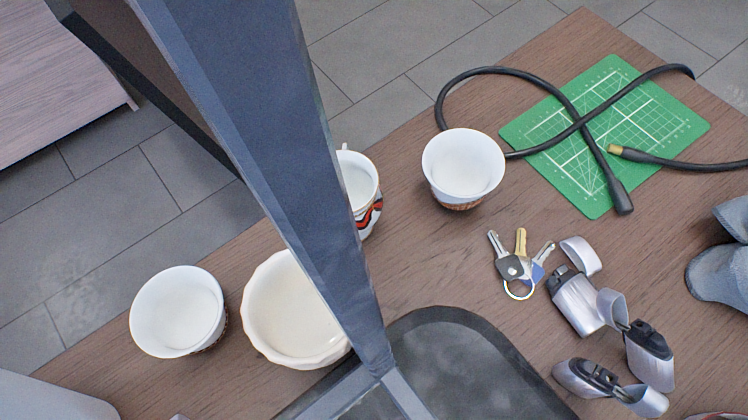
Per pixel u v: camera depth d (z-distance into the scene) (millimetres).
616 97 493
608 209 447
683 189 454
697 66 1499
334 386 337
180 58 61
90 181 1378
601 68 522
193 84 66
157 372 393
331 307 169
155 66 783
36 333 1183
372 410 347
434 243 437
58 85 1258
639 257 425
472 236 439
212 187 1356
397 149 485
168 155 1410
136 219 1317
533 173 467
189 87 69
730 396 372
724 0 1624
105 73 1317
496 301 411
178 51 60
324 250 127
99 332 410
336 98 1486
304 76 76
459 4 1658
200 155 1406
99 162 1407
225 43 62
